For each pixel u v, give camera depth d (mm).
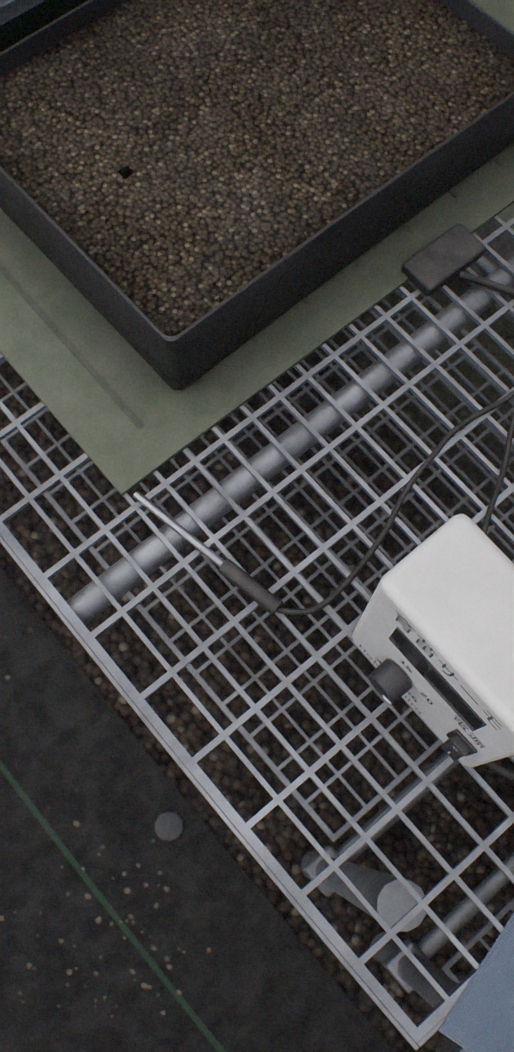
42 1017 1160
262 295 594
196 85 647
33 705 1294
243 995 1173
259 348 635
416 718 1297
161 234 604
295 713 1298
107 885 1216
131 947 1191
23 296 646
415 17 673
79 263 595
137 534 1382
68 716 1290
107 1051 1148
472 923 1207
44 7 681
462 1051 506
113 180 618
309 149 629
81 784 1260
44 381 625
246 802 1257
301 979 1181
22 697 1298
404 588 445
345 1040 1156
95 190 615
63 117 636
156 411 619
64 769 1266
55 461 1419
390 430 1444
